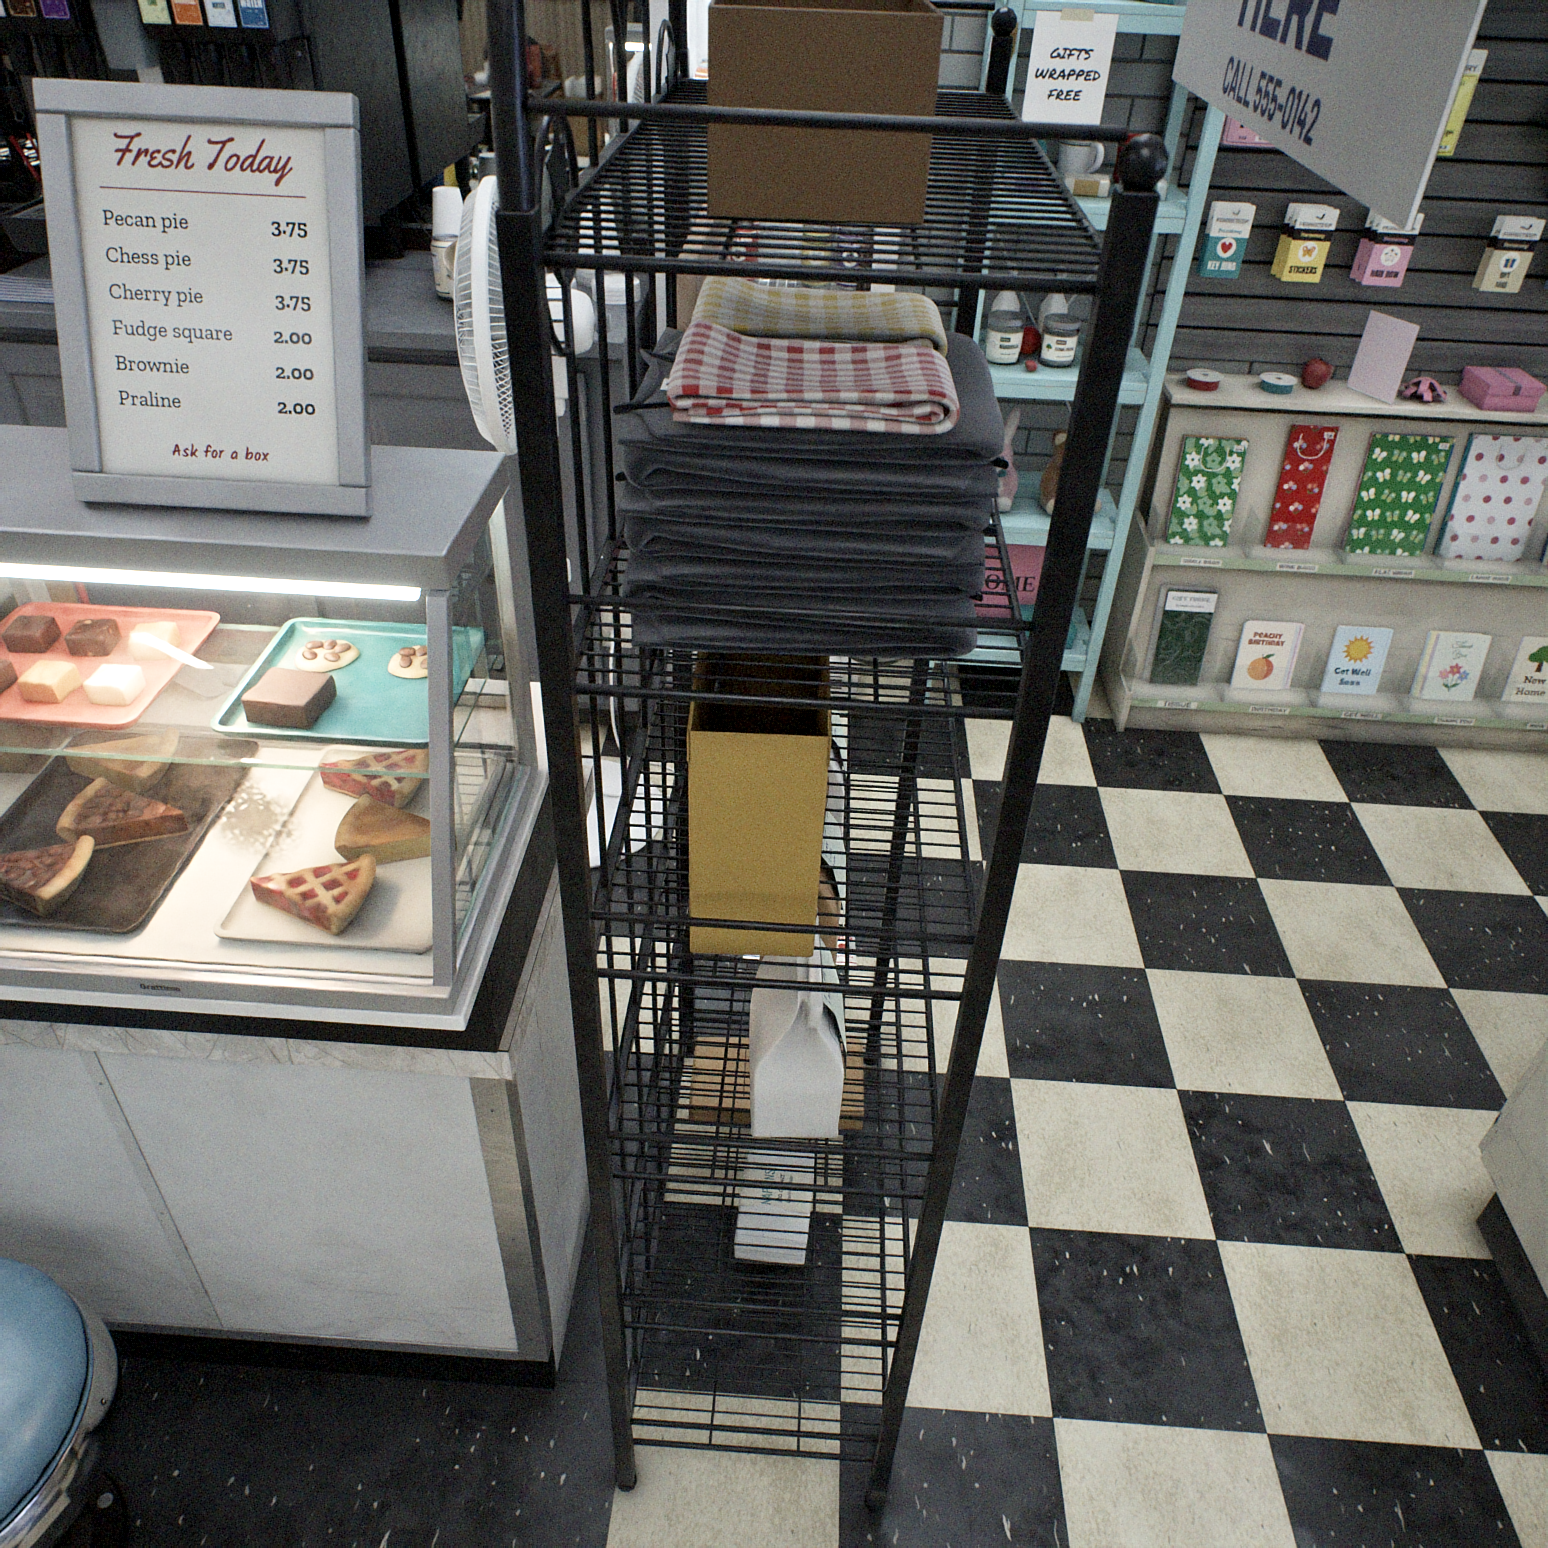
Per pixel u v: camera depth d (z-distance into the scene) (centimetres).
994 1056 224.7
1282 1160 208.5
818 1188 122.0
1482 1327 185.3
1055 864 269.2
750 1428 152.4
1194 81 113.2
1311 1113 216.7
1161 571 301.1
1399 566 294.9
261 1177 143.6
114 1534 155.2
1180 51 118.5
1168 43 253.8
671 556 88.8
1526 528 295.0
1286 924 256.1
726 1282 177.0
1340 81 79.9
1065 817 282.8
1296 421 287.8
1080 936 251.1
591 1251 190.4
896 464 84.8
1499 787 298.3
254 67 213.5
